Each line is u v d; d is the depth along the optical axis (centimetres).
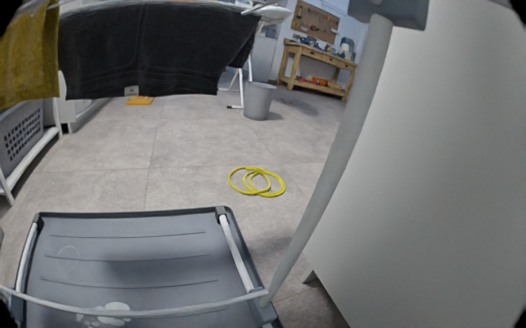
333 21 335.3
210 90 35.6
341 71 419.2
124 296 30.9
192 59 32.1
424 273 18.9
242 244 53.9
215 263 47.0
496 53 7.8
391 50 22.6
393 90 23.9
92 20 18.1
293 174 94.5
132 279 35.5
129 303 30.1
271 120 159.7
